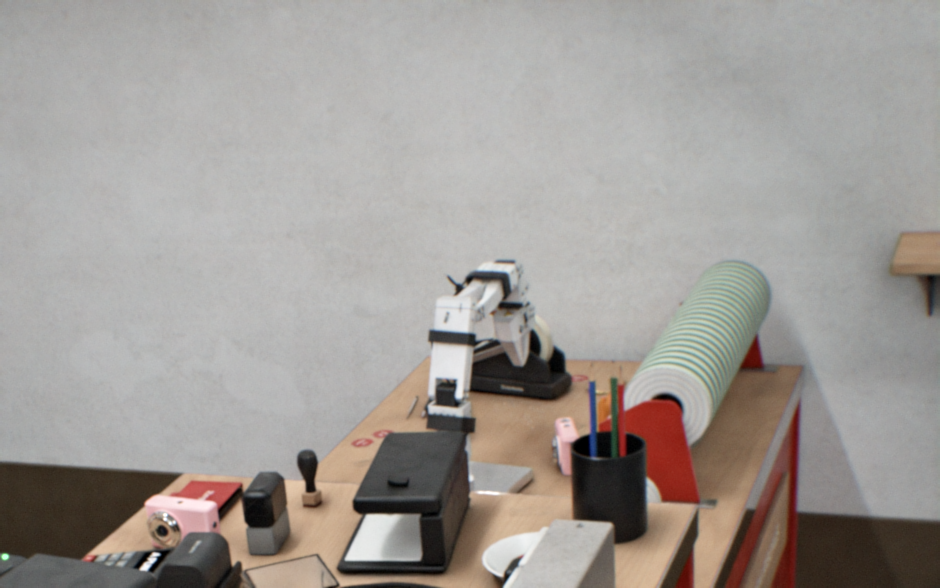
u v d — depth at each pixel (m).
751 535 2.196
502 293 2.190
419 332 2.767
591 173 2.517
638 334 2.608
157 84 2.751
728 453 2.210
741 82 2.365
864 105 2.313
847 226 2.399
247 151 2.740
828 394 2.528
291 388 2.925
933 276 2.353
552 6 2.424
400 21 2.529
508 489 2.137
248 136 2.727
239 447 3.033
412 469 1.652
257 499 1.682
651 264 2.546
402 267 2.723
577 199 2.545
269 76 2.661
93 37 2.759
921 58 2.256
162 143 2.800
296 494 1.863
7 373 3.178
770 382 2.445
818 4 2.277
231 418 3.009
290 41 2.618
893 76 2.281
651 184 2.487
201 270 2.886
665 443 2.044
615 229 2.543
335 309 2.812
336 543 1.724
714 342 2.125
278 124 2.694
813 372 2.521
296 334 2.868
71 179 2.909
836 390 2.520
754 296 2.334
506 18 2.460
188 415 3.046
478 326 2.716
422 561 1.631
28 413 3.203
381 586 1.607
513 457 2.285
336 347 2.847
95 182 2.891
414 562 1.630
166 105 2.763
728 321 2.204
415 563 1.628
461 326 2.109
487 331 2.714
